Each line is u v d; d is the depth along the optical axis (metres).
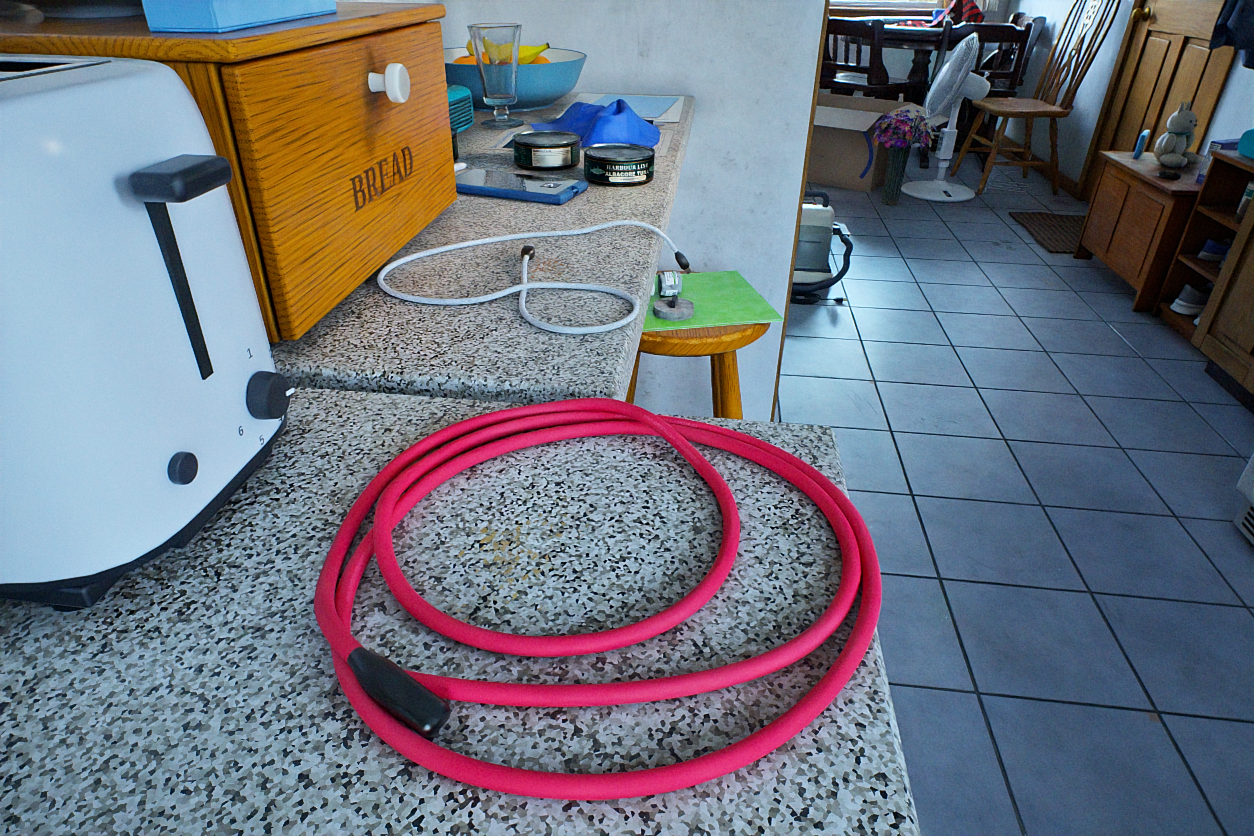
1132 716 1.389
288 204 0.498
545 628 0.314
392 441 0.433
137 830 0.241
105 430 0.292
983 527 1.846
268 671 0.294
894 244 3.657
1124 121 3.955
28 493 0.286
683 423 0.439
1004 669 1.478
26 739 0.268
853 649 0.296
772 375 1.798
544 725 0.275
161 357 0.313
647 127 1.146
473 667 0.297
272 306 0.514
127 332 0.295
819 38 1.439
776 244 1.643
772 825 0.244
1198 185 2.801
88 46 0.433
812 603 0.328
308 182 0.520
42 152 0.258
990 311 2.975
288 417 0.454
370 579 0.338
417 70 0.691
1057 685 1.447
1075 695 1.427
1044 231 3.825
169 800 0.249
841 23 4.770
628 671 0.296
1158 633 1.561
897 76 6.037
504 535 0.364
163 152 0.310
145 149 0.301
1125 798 1.253
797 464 0.405
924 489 1.975
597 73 1.517
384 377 0.504
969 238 3.746
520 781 0.248
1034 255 3.542
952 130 4.255
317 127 0.526
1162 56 3.655
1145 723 1.377
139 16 0.556
